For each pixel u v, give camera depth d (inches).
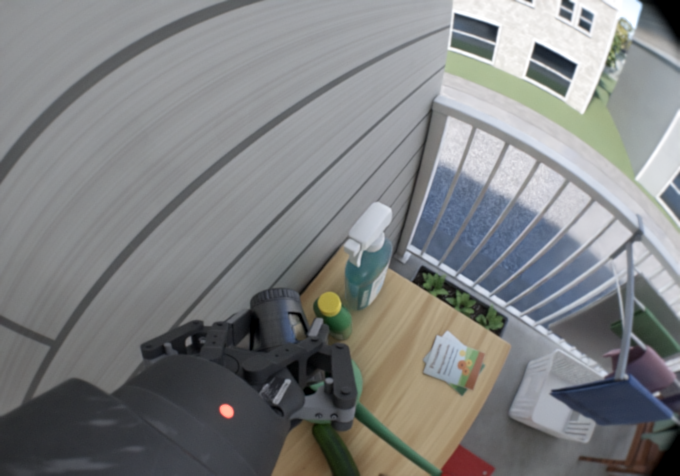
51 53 2.49
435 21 15.93
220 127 8.05
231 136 8.65
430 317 18.91
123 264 7.31
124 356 8.78
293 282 19.76
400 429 14.70
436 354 17.17
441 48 19.94
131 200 6.64
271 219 13.36
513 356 40.61
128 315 8.29
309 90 10.44
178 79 5.86
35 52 2.09
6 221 3.16
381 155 21.11
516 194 26.43
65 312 5.69
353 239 11.35
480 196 31.03
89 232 5.76
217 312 13.44
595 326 21.87
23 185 3.39
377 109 16.32
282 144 11.06
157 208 7.60
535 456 26.92
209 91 6.92
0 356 3.16
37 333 4.70
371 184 22.64
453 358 16.77
